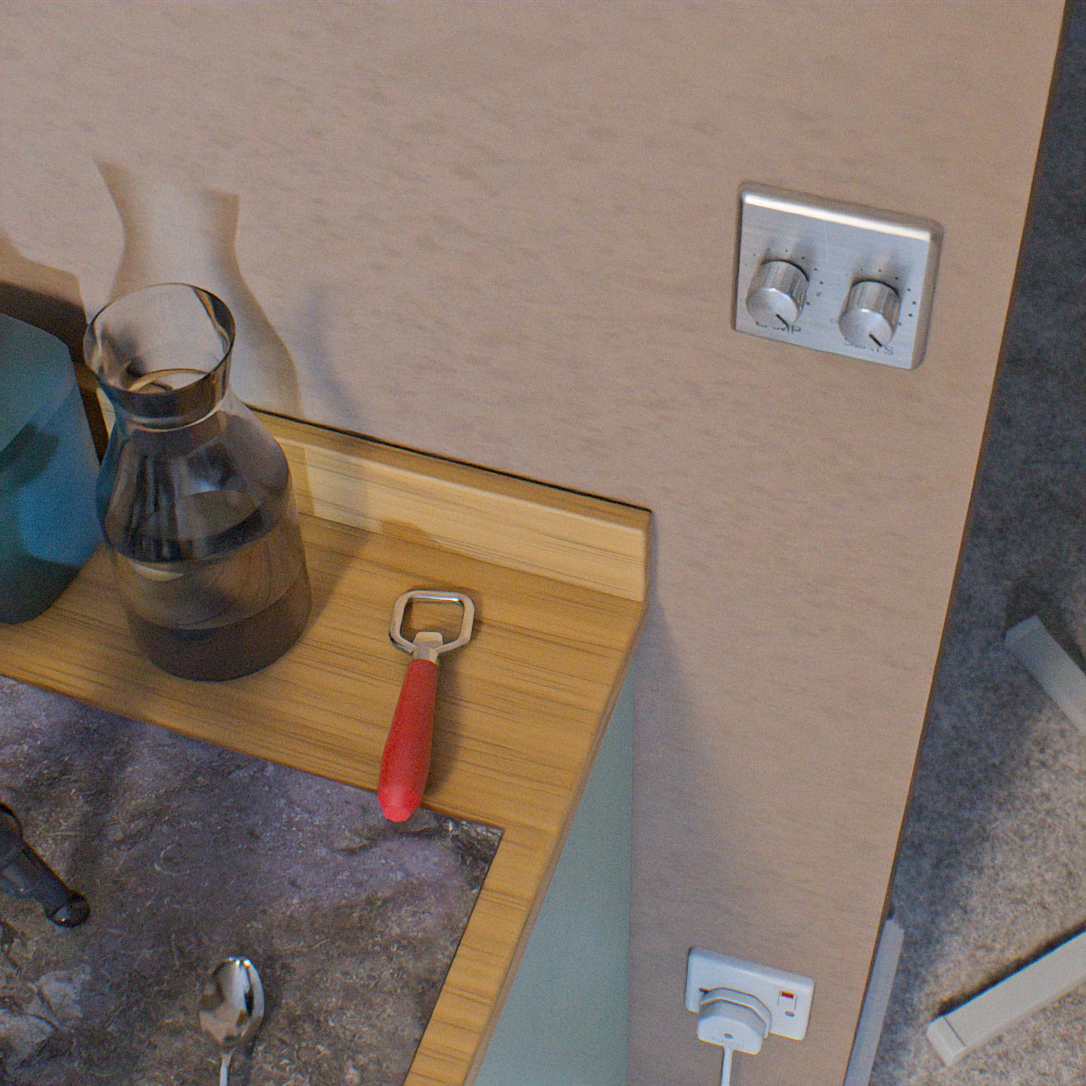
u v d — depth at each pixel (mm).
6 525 955
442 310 947
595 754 972
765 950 1261
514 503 997
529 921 892
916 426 900
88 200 977
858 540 963
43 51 919
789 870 1185
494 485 1003
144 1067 822
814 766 1102
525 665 990
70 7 895
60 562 1007
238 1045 823
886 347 861
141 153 943
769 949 1259
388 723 963
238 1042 826
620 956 1234
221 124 913
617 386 944
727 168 835
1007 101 770
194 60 891
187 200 954
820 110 801
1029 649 2002
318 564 1036
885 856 1143
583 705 973
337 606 1016
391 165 895
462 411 992
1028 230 983
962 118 781
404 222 917
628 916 1230
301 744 953
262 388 1031
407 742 925
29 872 781
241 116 905
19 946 863
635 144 842
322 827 916
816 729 1078
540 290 918
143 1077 818
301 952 866
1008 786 1913
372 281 950
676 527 999
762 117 812
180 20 878
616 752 1051
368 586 1026
